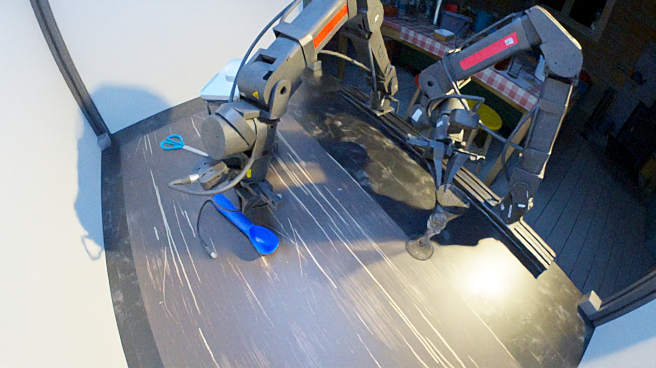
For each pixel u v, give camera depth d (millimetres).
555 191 1591
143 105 769
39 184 316
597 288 1080
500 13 2994
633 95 1784
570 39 233
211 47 776
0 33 219
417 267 485
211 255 487
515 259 488
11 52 262
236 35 794
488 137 1437
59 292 273
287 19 849
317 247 513
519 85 1039
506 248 506
